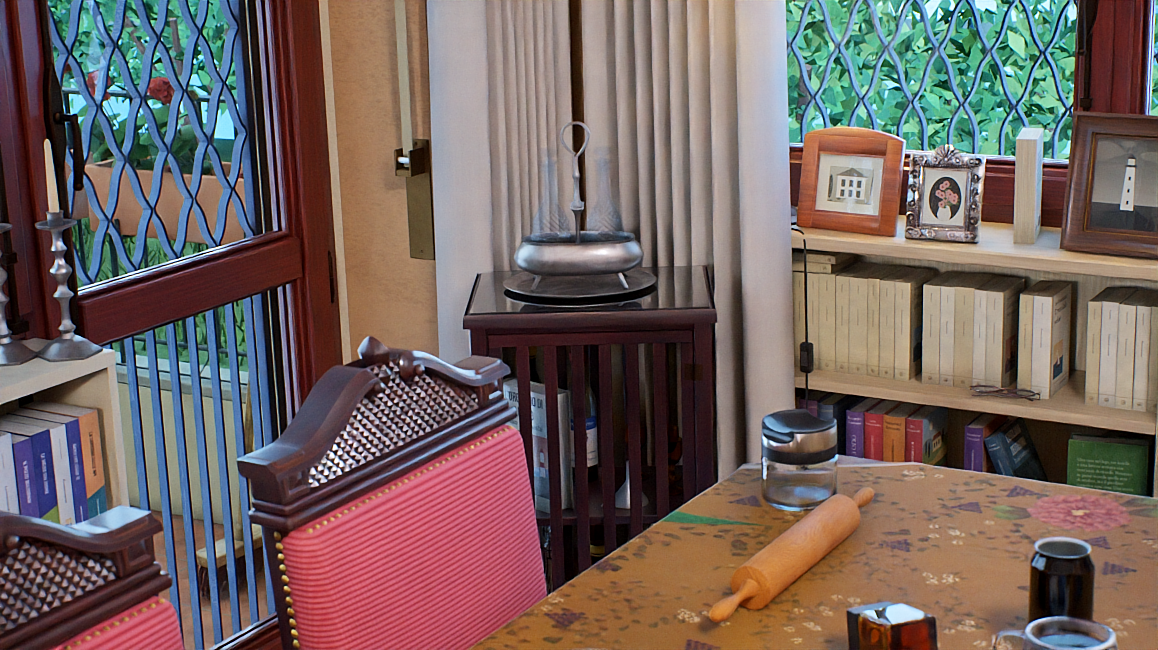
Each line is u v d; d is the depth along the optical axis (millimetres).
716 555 2279
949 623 2065
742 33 3424
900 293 3601
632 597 2163
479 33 3431
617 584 2200
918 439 3625
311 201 3621
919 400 3563
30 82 2986
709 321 3219
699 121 3544
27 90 2982
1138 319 3371
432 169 3555
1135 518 2353
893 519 2377
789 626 2071
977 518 2371
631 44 3600
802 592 2161
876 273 3665
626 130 3624
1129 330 3382
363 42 3570
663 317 3219
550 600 2155
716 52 3480
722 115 3523
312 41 3573
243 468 2026
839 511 2278
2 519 1716
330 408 2102
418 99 3534
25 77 2976
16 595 1734
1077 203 3373
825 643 2025
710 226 3618
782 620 2087
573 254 3332
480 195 3506
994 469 3637
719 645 2029
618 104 3596
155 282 3284
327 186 3682
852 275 3665
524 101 3579
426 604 2156
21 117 2997
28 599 1747
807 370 3649
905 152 3732
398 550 2125
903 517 2383
